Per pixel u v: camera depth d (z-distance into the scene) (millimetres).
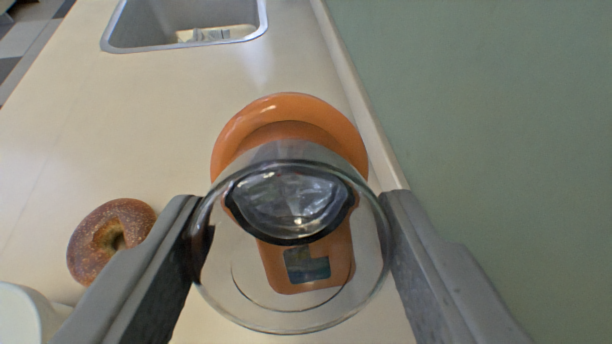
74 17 614
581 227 123
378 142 328
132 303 55
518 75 144
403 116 277
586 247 122
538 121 136
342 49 437
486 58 163
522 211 153
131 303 55
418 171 262
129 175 361
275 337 252
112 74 489
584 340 129
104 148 389
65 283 283
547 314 146
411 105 258
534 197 144
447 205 223
